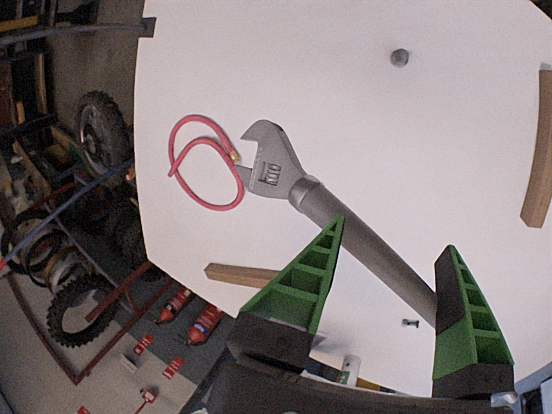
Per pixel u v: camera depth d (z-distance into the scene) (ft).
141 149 2.198
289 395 0.167
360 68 1.076
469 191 1.103
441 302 0.301
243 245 2.231
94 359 3.990
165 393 4.189
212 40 1.313
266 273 2.201
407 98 1.045
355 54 1.042
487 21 0.550
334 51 1.081
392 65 0.985
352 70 1.102
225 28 1.232
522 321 1.192
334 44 1.058
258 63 1.300
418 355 2.005
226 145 1.663
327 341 2.511
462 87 0.848
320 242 0.354
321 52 1.115
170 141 1.897
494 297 1.286
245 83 1.411
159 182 2.325
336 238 0.349
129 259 5.439
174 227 2.612
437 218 1.295
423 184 1.244
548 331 1.022
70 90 6.913
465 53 0.736
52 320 3.021
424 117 1.051
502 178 0.943
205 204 2.105
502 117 0.789
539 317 1.064
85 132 3.561
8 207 5.950
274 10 1.058
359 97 1.170
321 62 1.149
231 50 1.312
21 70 6.086
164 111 1.815
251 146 1.651
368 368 2.507
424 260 1.481
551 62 0.406
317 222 0.460
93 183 2.846
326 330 2.398
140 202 2.705
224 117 1.615
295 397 0.166
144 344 4.960
